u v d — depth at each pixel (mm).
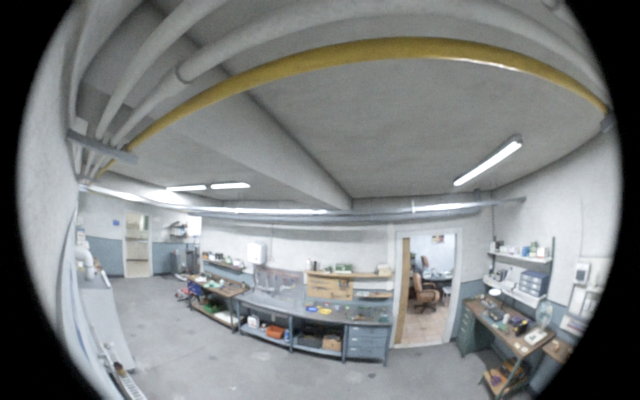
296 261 3189
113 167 1391
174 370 1078
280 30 109
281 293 3121
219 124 483
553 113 354
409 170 1505
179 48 304
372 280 2732
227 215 3511
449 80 472
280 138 850
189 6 70
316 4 90
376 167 1459
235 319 2982
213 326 2682
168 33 84
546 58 165
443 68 429
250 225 3638
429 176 1672
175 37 93
